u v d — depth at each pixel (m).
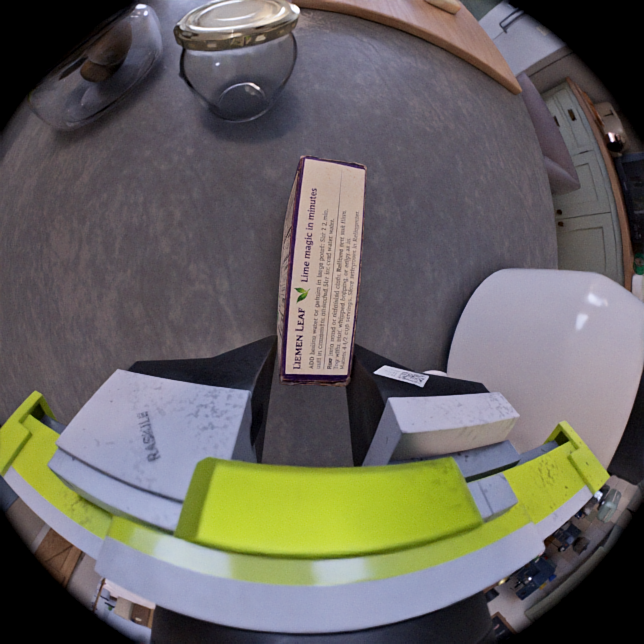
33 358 0.110
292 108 0.135
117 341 0.131
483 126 0.168
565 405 0.074
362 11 0.111
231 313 0.146
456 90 0.157
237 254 0.143
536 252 0.198
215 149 0.130
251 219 0.142
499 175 0.177
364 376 0.074
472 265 0.178
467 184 0.169
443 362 0.182
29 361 0.108
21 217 0.088
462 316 0.165
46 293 0.110
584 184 0.576
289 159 0.141
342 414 0.169
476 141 0.167
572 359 0.075
